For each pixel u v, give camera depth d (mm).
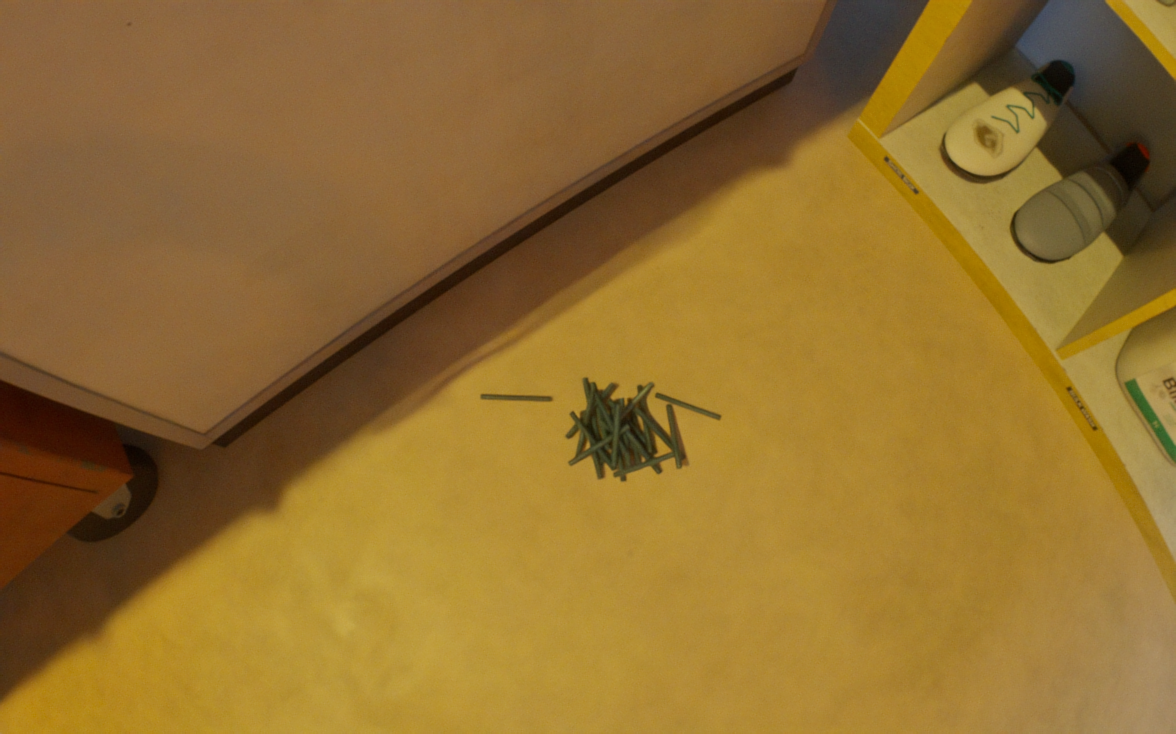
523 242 676
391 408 623
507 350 641
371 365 636
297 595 568
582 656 556
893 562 579
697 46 534
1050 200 616
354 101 349
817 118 733
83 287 309
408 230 506
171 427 489
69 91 213
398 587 573
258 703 534
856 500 598
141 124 258
